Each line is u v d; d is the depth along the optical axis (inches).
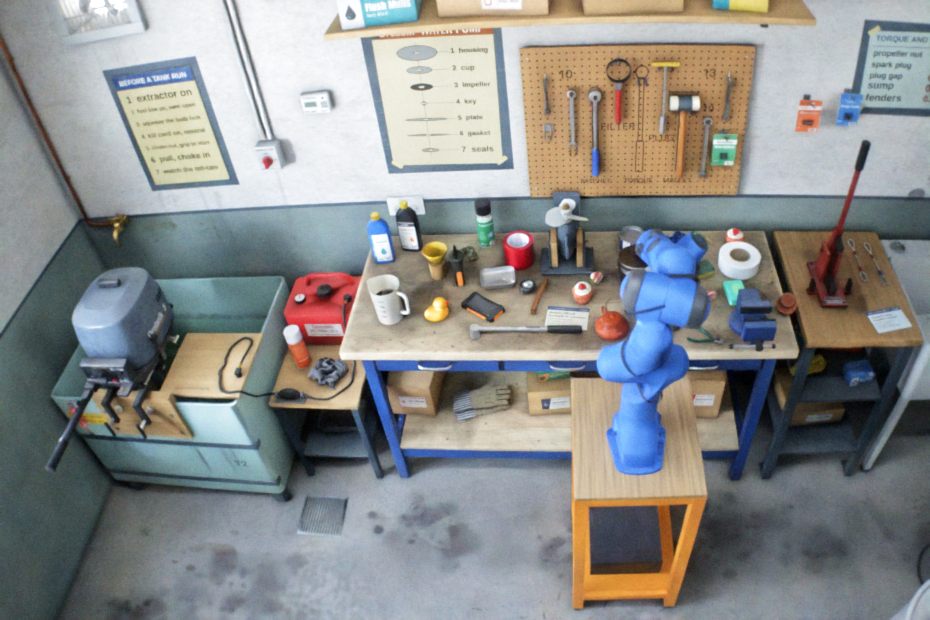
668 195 107.80
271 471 116.16
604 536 103.66
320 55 96.82
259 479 117.59
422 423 122.56
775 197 105.64
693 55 90.46
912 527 106.45
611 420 89.36
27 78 101.76
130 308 97.20
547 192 108.76
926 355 92.93
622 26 89.77
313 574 114.39
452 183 110.40
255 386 110.55
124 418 108.08
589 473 84.27
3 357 102.51
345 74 98.68
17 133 104.55
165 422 107.29
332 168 110.39
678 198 107.98
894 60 87.06
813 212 106.65
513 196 111.00
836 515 110.56
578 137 101.45
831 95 92.41
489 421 121.39
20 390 106.27
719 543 110.43
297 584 113.27
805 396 102.78
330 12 92.10
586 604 106.14
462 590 110.12
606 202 109.99
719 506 115.20
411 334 101.61
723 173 102.83
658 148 101.22
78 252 122.14
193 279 125.55
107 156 111.91
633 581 101.96
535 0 79.76
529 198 110.97
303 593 112.02
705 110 95.94
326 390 114.14
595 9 79.21
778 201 106.08
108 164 113.09
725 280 102.59
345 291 119.61
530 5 80.32
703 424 115.88
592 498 81.87
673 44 90.64
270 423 115.86
